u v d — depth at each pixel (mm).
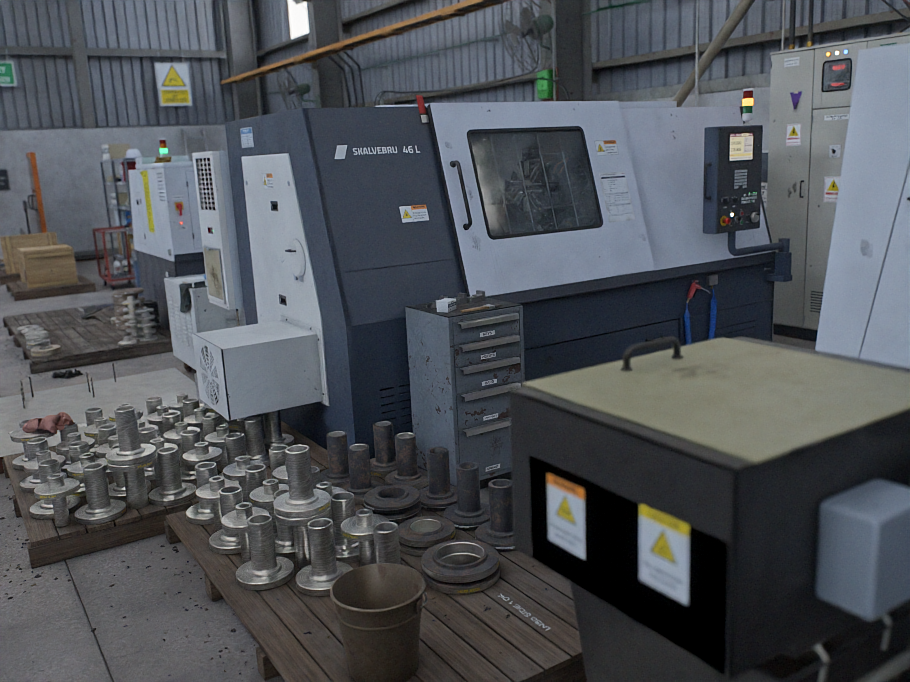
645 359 1706
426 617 2752
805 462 1209
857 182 2165
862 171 2149
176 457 3797
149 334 7463
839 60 6056
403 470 3837
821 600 1290
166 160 8375
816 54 6204
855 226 2189
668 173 5261
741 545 1159
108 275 11397
